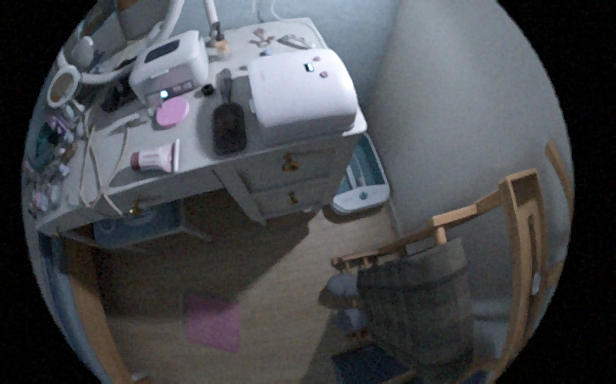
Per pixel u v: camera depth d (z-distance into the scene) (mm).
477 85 423
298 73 405
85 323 582
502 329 370
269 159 492
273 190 658
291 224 1174
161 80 430
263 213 869
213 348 971
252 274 1099
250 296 1066
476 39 341
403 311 451
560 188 197
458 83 494
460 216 380
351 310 921
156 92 426
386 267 535
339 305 1051
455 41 424
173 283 1073
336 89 402
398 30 655
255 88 397
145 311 1011
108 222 691
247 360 956
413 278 381
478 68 391
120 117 486
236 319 1025
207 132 461
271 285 1083
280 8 558
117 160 447
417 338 371
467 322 298
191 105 485
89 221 519
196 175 473
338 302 1056
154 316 1007
